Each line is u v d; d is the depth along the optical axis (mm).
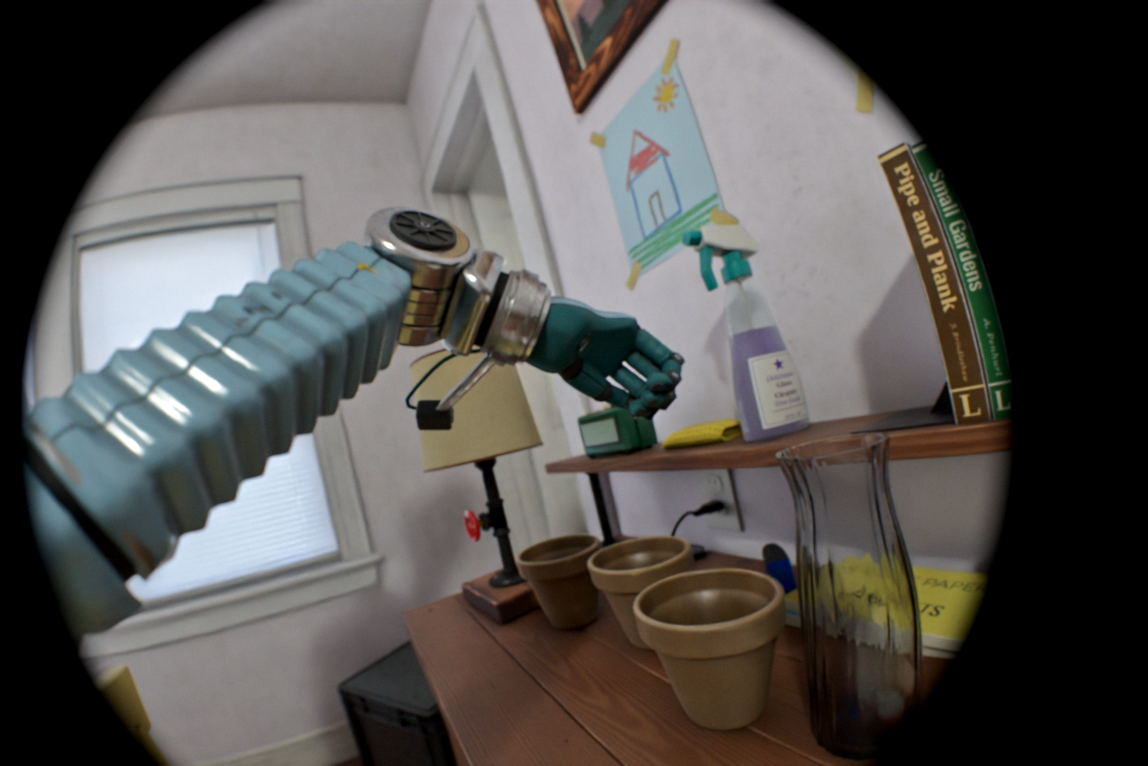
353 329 192
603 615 556
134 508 114
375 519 1567
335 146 1664
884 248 395
